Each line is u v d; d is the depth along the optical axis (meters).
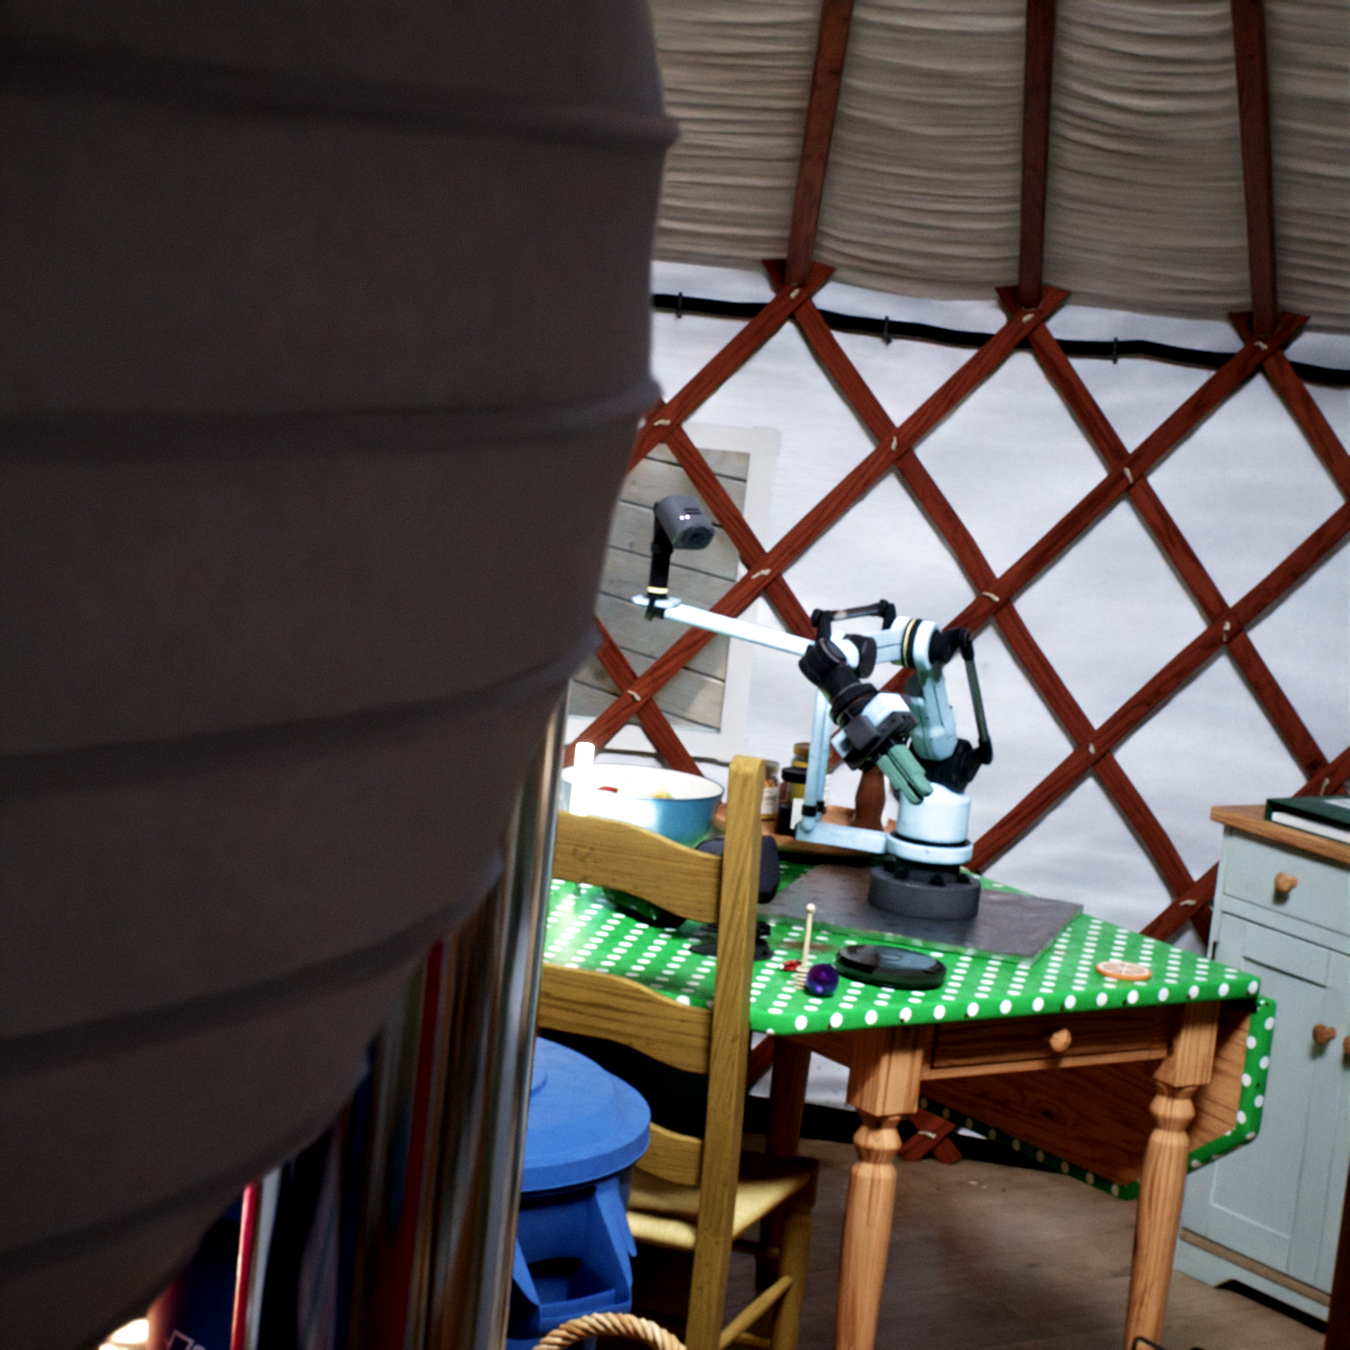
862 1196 4.529
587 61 0.317
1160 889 6.297
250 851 0.295
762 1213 4.539
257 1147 0.333
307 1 0.275
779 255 6.173
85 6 0.255
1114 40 5.218
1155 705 6.207
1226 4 5.072
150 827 0.281
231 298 0.270
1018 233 5.958
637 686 6.293
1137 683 6.261
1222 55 5.215
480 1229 2.424
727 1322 5.427
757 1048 6.395
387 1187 2.386
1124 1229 6.119
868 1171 4.526
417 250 0.290
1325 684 6.170
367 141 0.281
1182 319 6.160
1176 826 6.277
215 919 0.295
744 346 6.201
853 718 4.374
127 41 0.258
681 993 4.379
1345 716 6.167
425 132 0.288
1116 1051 4.751
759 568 6.261
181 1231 0.334
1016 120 5.552
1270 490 6.162
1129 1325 4.883
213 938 0.296
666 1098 5.720
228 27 0.266
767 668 6.342
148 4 0.260
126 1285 0.336
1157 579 6.232
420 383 0.292
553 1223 3.767
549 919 4.707
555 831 2.435
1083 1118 5.116
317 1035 0.326
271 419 0.275
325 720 0.293
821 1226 5.958
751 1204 4.534
